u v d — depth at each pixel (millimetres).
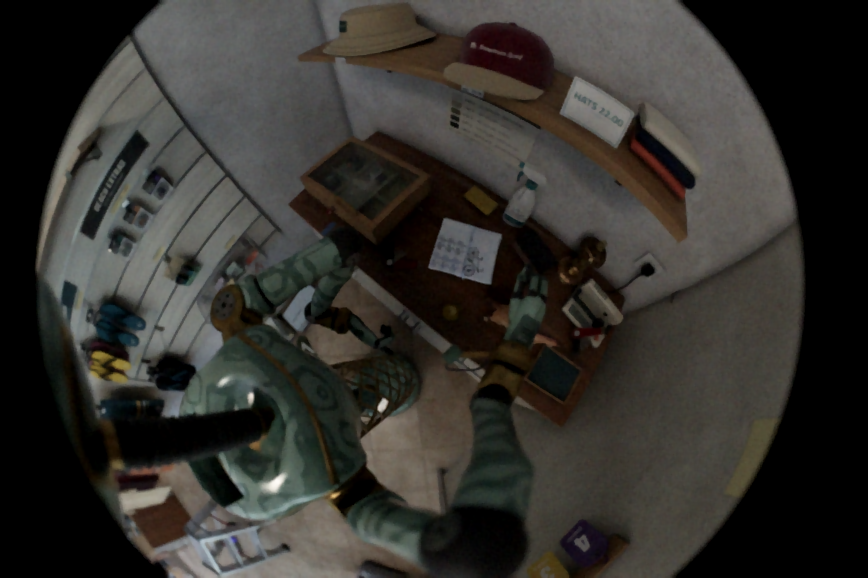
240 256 991
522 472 132
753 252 145
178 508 826
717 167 165
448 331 684
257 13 275
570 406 593
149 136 290
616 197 472
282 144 827
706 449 120
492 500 110
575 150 469
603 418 503
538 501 451
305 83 682
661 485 168
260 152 763
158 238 527
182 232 627
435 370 1499
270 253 1191
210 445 129
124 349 474
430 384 1472
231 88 455
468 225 765
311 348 1548
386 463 1307
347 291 1678
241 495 227
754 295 131
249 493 174
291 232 1239
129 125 190
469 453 1168
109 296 358
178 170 475
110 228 296
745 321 148
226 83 423
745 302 160
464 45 255
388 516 152
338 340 1574
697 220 289
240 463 192
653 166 217
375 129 964
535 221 788
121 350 436
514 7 233
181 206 567
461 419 1393
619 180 239
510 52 216
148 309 585
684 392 268
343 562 968
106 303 327
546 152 542
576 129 244
